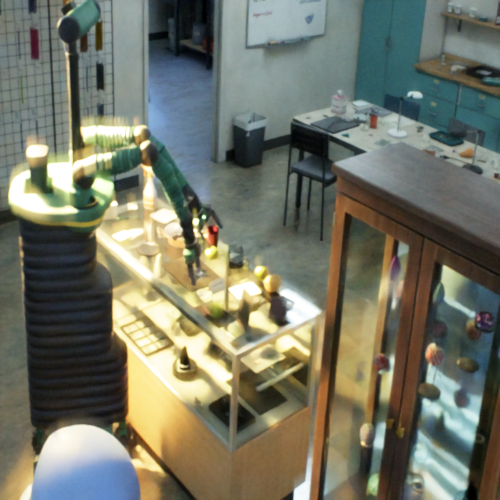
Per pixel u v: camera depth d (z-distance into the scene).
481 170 5.849
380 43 8.554
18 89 6.158
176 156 8.013
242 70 7.756
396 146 2.776
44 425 3.682
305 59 8.341
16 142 6.283
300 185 6.980
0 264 5.819
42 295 3.398
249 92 7.913
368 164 2.599
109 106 6.796
